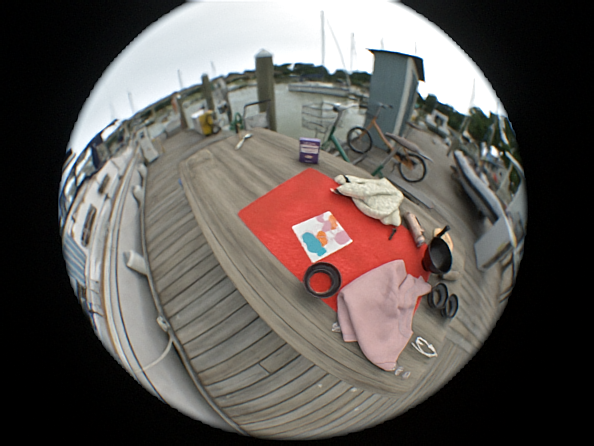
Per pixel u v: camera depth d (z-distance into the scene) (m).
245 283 0.298
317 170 0.563
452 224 1.323
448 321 0.150
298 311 0.259
